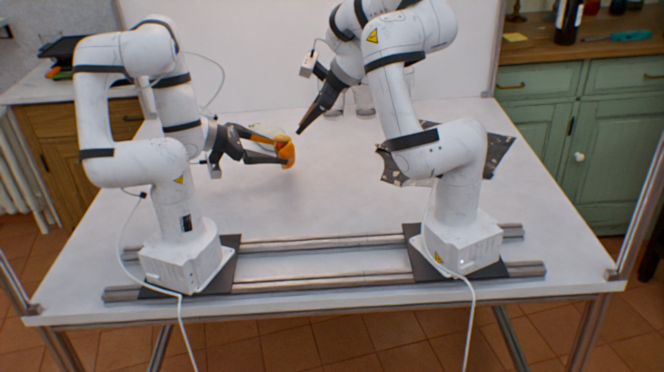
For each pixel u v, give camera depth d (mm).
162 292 961
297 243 1067
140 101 1659
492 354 1785
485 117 1567
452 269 941
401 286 973
